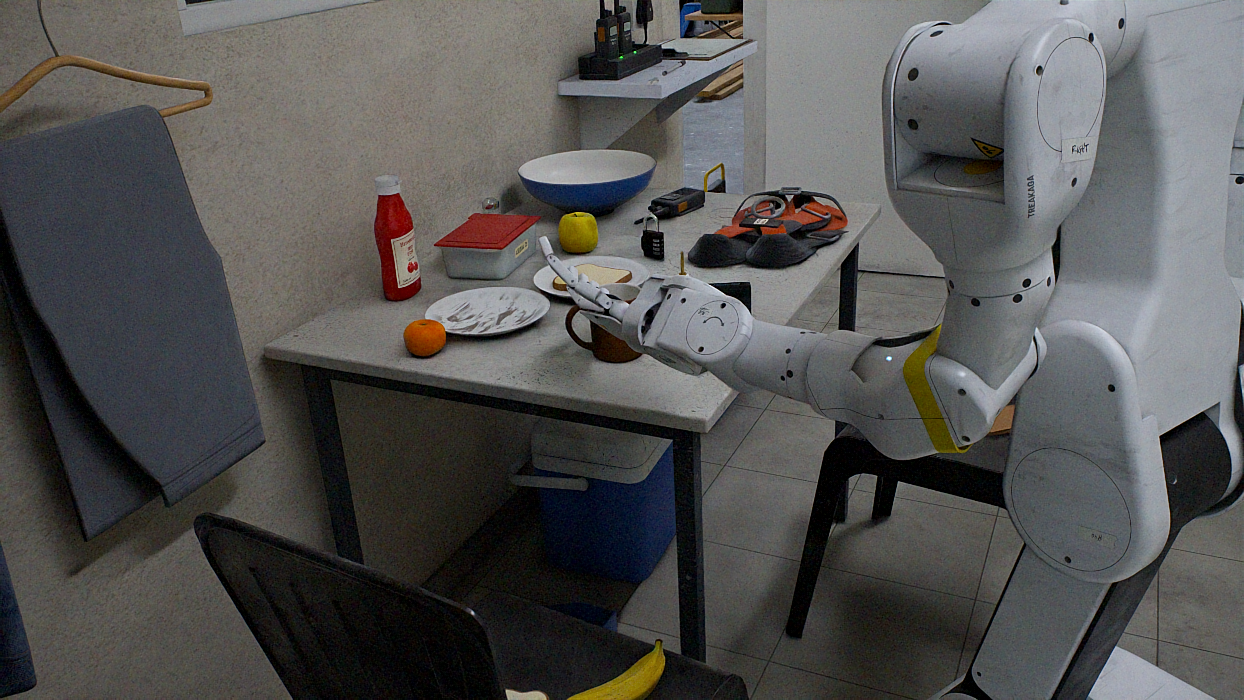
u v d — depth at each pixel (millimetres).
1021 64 748
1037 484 1036
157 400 1366
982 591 2165
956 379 905
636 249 1971
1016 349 895
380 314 1734
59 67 1294
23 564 1340
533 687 1341
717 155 5660
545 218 2186
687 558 1488
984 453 1811
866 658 1999
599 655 1389
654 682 1303
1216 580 2162
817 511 1964
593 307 1318
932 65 811
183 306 1384
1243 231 1070
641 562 2231
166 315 1361
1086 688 1234
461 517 2278
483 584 2274
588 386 1445
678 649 2049
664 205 2124
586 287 1283
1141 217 928
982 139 794
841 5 3561
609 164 2304
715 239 1843
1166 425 985
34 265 1187
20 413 1308
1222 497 1067
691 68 2474
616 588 2236
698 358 1128
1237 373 1065
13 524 1320
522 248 1909
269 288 1664
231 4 1547
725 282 1787
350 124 1786
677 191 2187
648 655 1338
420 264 1957
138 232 1305
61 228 1210
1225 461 1038
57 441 1289
